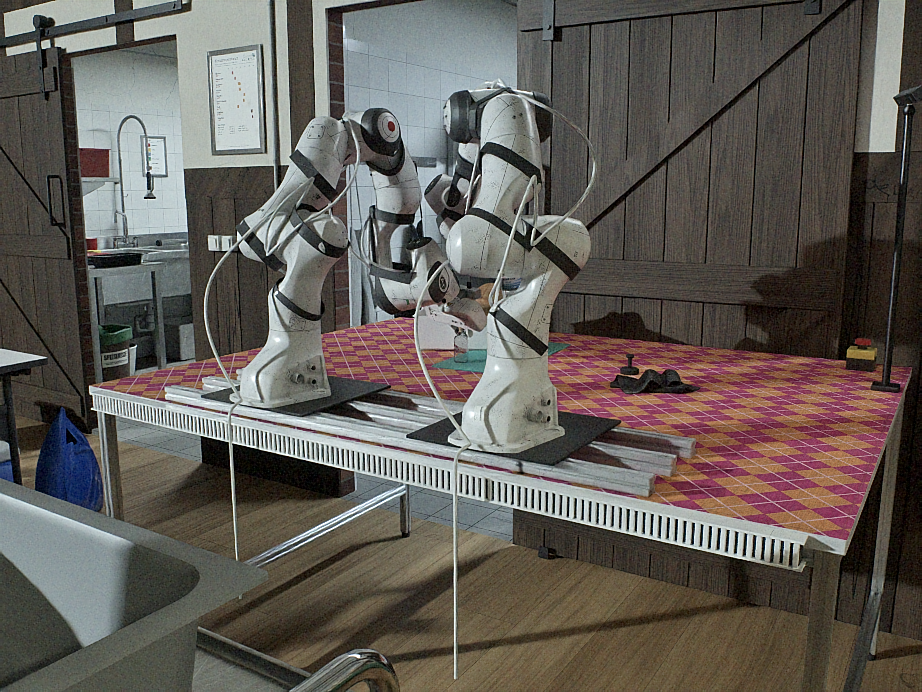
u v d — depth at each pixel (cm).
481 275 143.1
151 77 649.2
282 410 163.5
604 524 126.9
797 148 234.7
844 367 218.1
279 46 338.0
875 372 211.9
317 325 175.8
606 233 270.4
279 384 168.5
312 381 173.3
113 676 52.8
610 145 264.8
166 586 63.7
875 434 157.9
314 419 161.9
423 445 148.7
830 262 234.9
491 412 139.4
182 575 62.5
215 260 378.6
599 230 271.5
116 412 190.5
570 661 233.7
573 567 292.9
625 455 139.0
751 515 118.9
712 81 244.5
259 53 342.4
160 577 64.0
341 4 317.9
